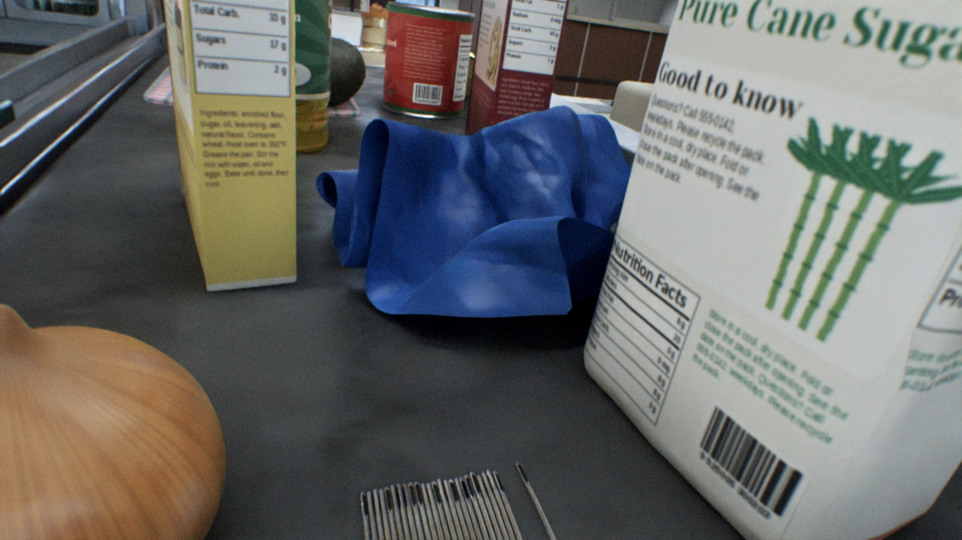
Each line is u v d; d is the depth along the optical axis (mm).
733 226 170
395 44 662
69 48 665
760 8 158
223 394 209
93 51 761
